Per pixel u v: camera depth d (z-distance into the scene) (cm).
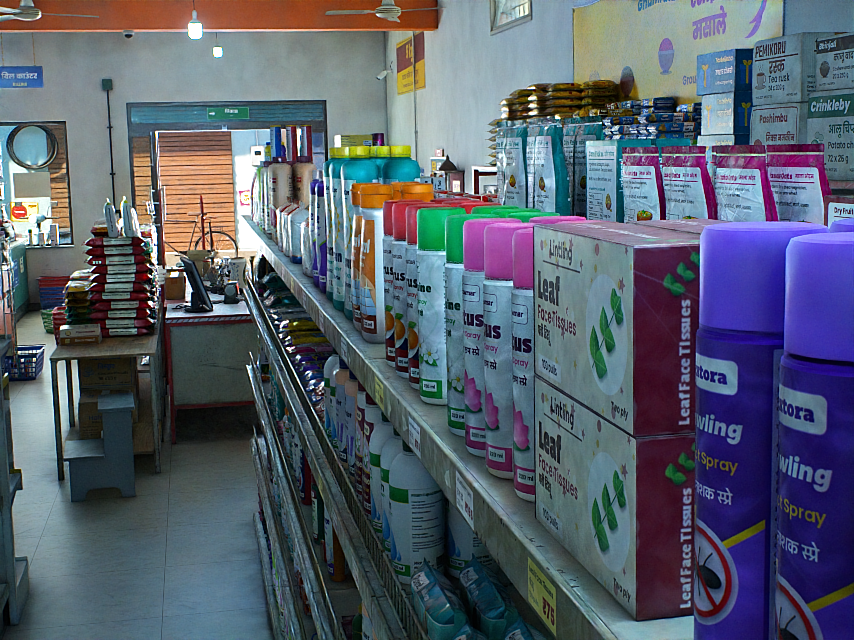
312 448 248.8
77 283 772.5
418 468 166.8
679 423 69.2
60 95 1421.8
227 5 1137.5
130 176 1453.9
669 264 67.8
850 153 394.7
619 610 72.1
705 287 57.8
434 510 168.0
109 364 759.5
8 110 1412.7
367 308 172.0
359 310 183.1
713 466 58.0
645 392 68.5
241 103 1468.2
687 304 68.3
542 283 85.5
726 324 56.6
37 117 1420.0
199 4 1132.4
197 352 762.7
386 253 152.2
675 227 80.6
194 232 1910.8
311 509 325.0
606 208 238.0
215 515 614.2
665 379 68.7
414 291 137.4
